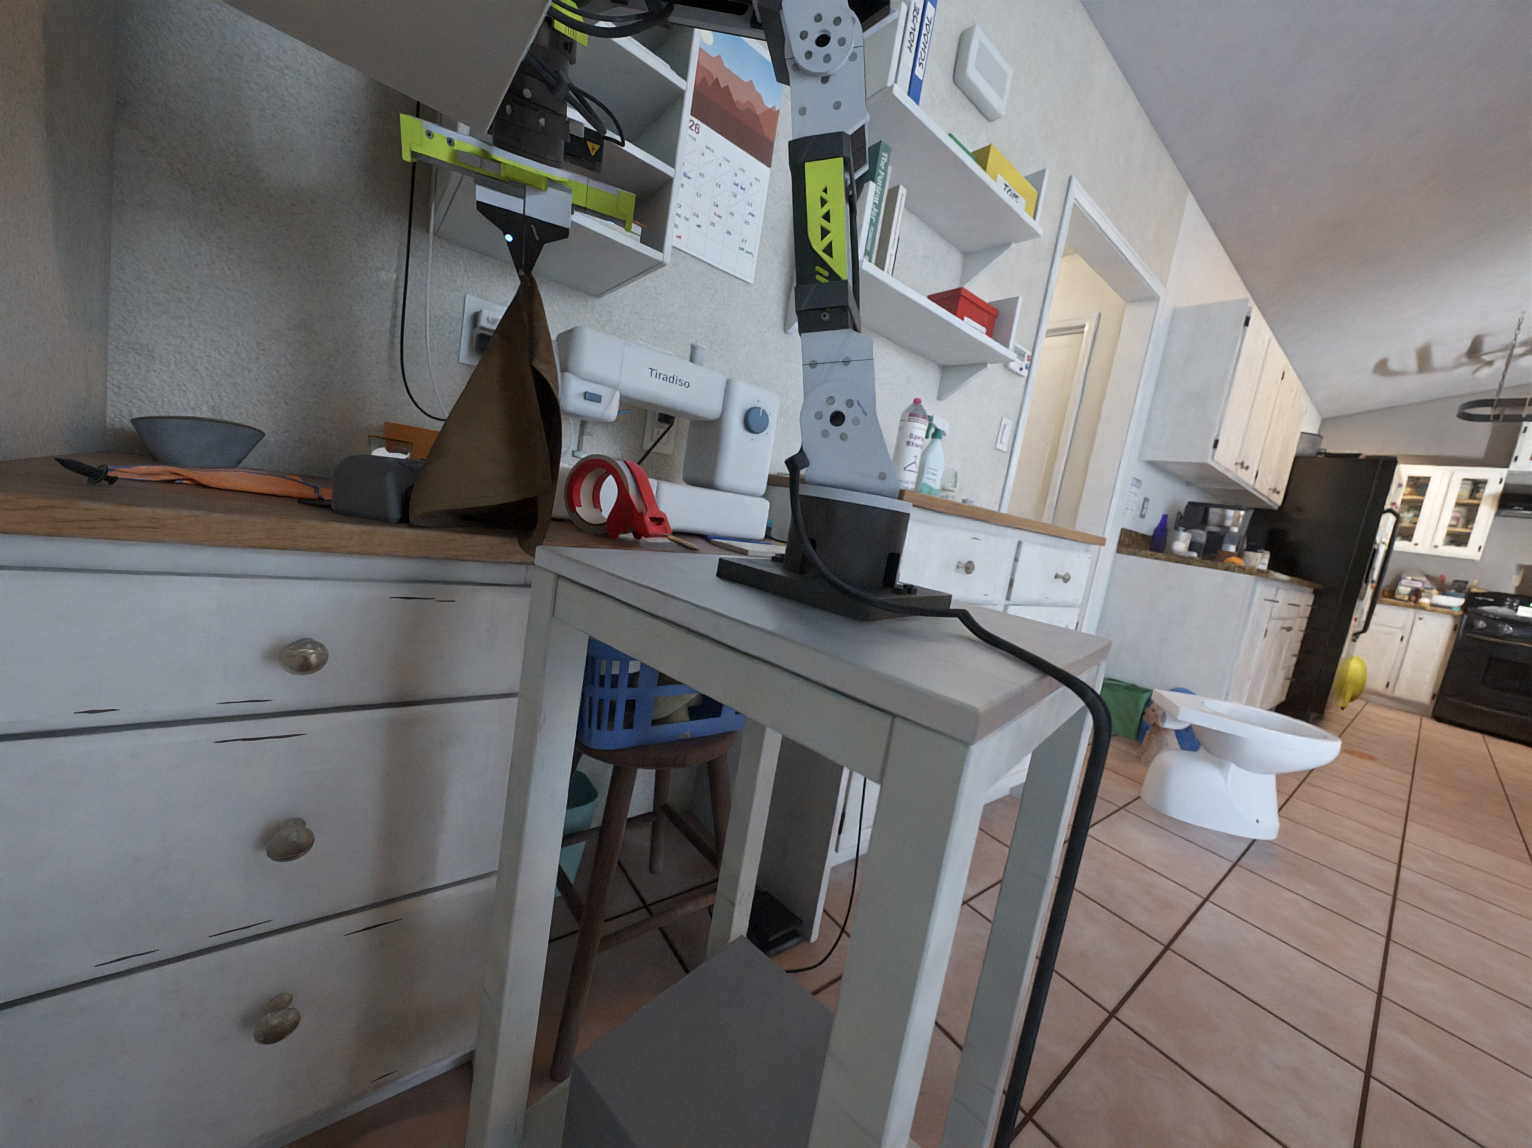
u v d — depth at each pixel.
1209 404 2.596
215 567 0.454
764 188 1.212
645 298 1.103
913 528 1.099
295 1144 0.637
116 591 0.410
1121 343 2.713
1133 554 2.806
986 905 1.263
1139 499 2.941
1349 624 3.442
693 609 0.315
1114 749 2.463
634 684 0.887
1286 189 2.563
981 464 1.953
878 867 0.238
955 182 1.342
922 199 1.435
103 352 0.683
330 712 0.512
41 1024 0.429
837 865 1.313
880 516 0.397
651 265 0.842
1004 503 2.070
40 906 0.417
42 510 0.372
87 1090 0.453
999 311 1.578
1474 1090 0.993
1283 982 1.182
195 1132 0.504
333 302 0.818
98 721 0.419
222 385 0.764
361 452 0.872
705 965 0.598
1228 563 2.512
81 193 0.600
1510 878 1.868
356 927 0.554
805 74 0.390
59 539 0.401
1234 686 2.554
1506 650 4.177
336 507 0.512
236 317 0.759
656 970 0.946
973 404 1.855
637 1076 0.475
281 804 0.497
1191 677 2.587
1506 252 2.963
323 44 0.335
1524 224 2.750
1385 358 4.215
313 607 0.484
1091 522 2.771
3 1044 0.419
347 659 0.506
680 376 0.896
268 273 0.770
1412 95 2.085
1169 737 2.324
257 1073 0.525
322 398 0.831
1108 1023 1.000
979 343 1.452
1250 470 3.052
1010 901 0.479
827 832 1.044
